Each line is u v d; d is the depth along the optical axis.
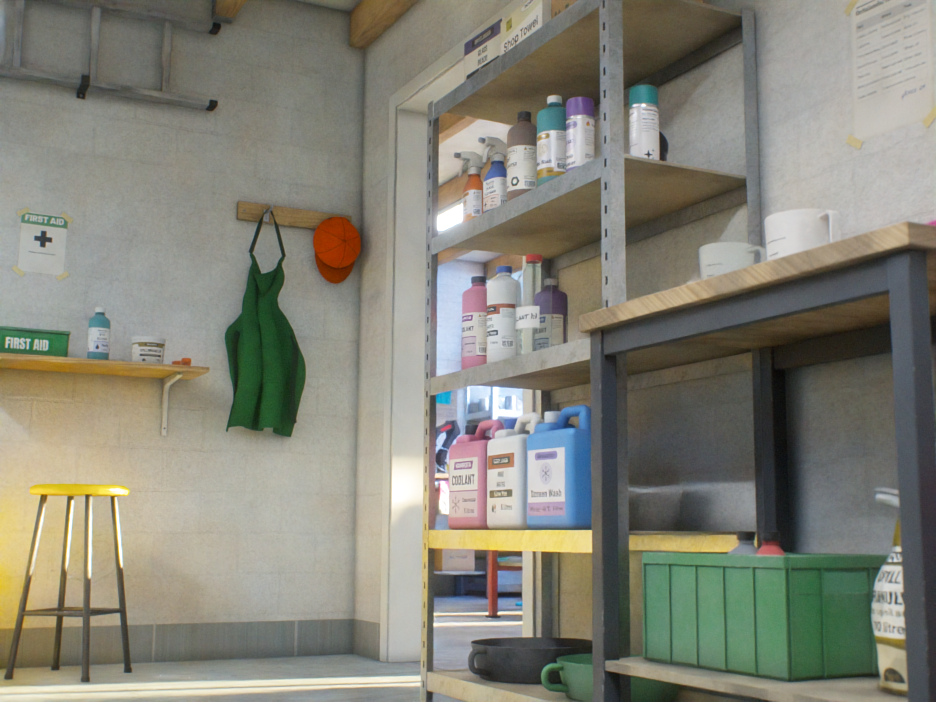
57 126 4.346
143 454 4.337
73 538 4.191
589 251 3.300
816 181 2.544
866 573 2.057
